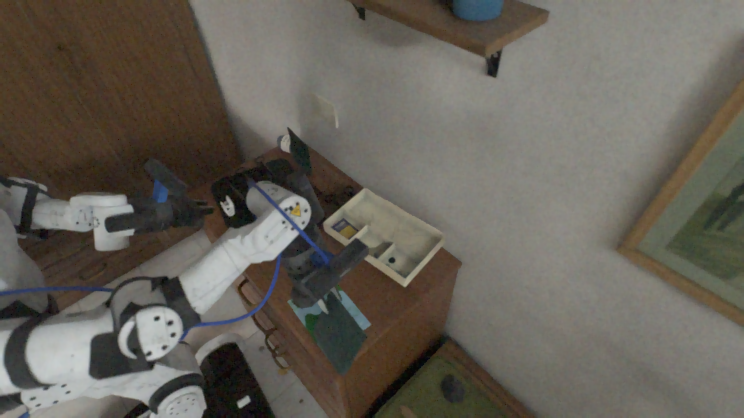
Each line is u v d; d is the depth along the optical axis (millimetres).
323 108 1196
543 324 957
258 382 1690
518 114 701
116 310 568
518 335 1062
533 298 935
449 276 1041
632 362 805
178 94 1718
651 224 606
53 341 501
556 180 714
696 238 578
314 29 1033
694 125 511
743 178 497
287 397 1646
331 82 1105
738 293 574
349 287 1016
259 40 1299
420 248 1007
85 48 1406
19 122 1390
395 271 957
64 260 1766
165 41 1570
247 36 1350
